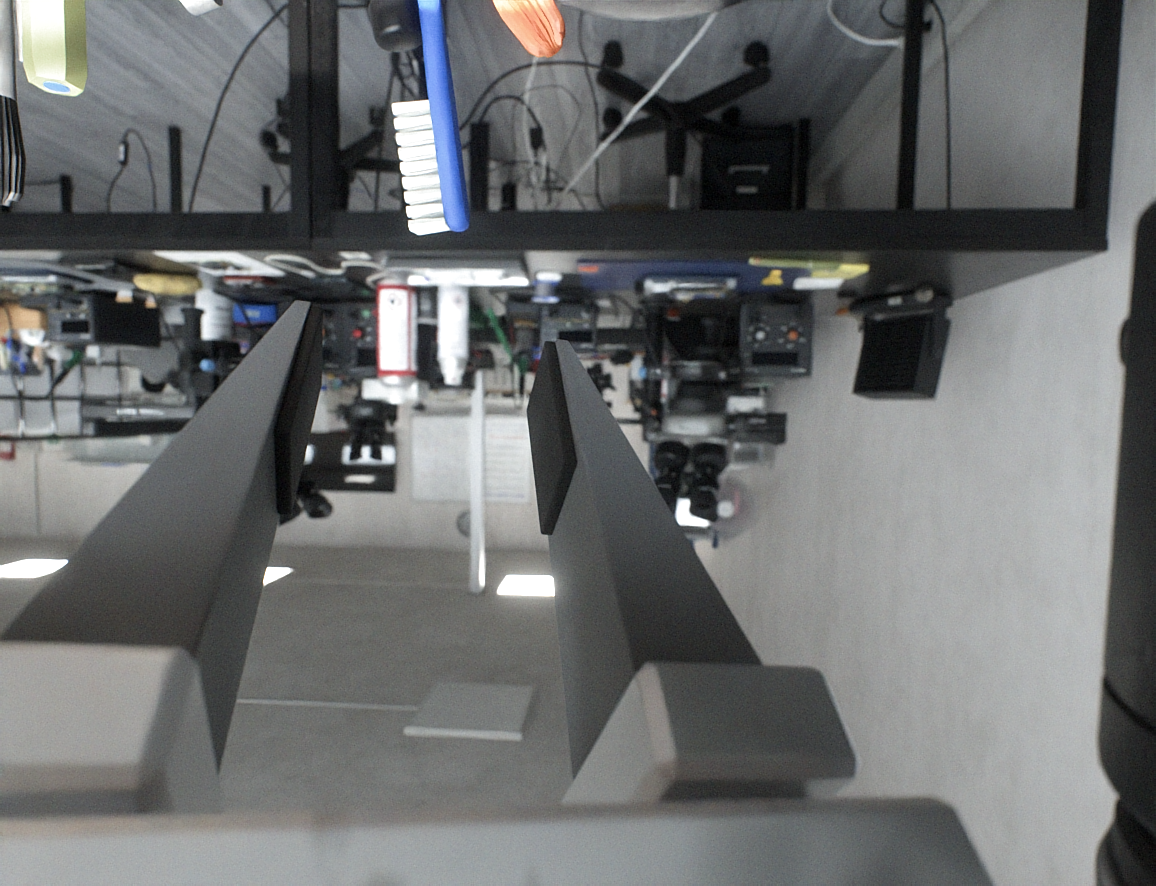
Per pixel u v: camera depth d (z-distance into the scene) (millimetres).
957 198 1558
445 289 1253
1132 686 52
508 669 4396
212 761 69
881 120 2023
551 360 119
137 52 1911
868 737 2029
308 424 111
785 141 2312
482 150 2349
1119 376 1042
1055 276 1200
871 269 1068
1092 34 923
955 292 1257
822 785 66
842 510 2306
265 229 1010
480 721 3589
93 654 56
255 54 1912
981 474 1430
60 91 181
